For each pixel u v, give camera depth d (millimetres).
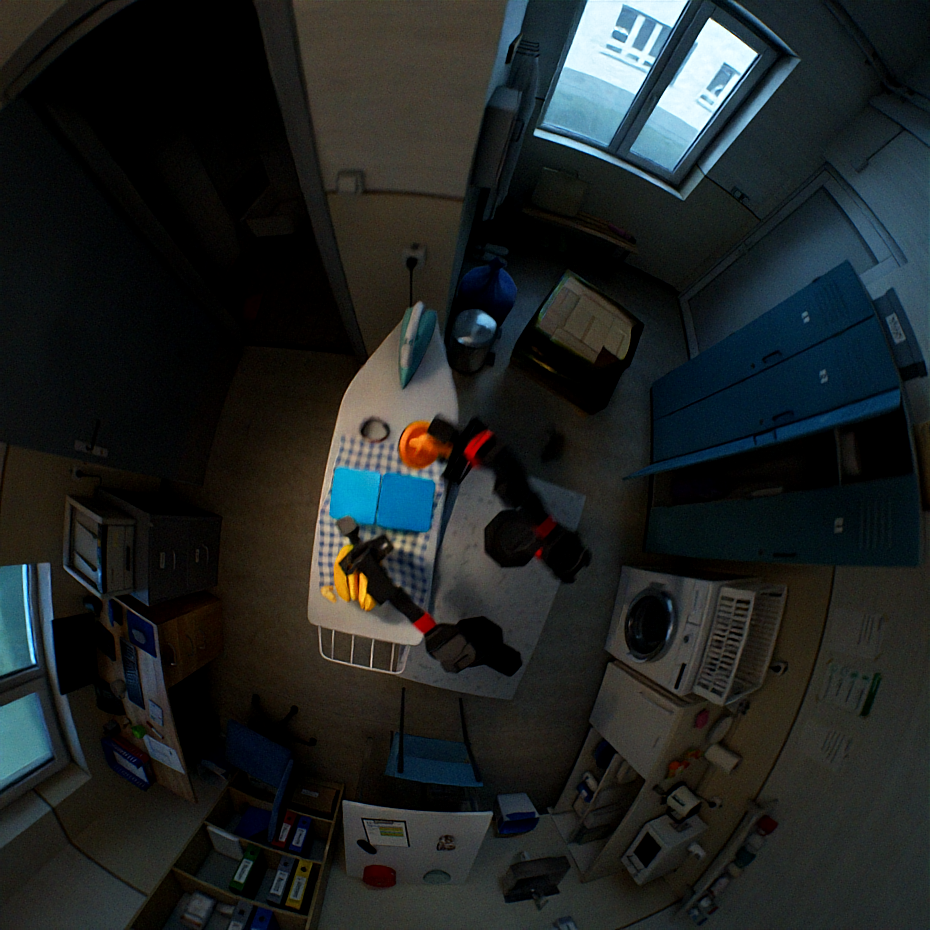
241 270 1905
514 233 2289
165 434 1197
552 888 634
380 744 1520
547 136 1333
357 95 346
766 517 968
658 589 1453
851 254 571
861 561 435
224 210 1347
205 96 534
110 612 732
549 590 1139
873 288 478
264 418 1790
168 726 716
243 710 1398
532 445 1986
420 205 729
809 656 696
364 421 956
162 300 901
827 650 608
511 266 2210
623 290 2344
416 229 832
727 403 1319
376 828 788
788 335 858
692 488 1753
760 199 1043
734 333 1241
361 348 1690
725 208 1300
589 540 1939
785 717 646
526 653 1087
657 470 1581
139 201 506
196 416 1464
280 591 1636
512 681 1059
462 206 722
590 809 1135
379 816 818
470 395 1986
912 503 273
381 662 1649
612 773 1214
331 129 434
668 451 1831
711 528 1328
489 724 1647
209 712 1305
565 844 1040
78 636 535
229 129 887
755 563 1308
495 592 1114
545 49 646
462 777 898
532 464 1967
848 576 638
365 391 1013
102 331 601
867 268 500
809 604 824
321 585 894
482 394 1997
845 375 565
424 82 326
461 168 584
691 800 694
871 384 446
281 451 1776
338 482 943
